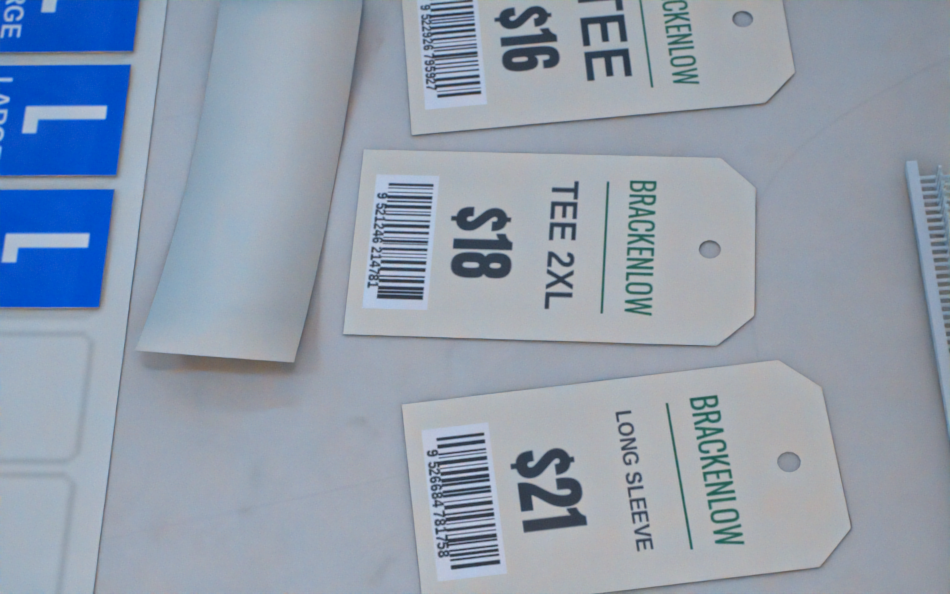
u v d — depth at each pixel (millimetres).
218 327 464
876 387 456
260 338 463
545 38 503
